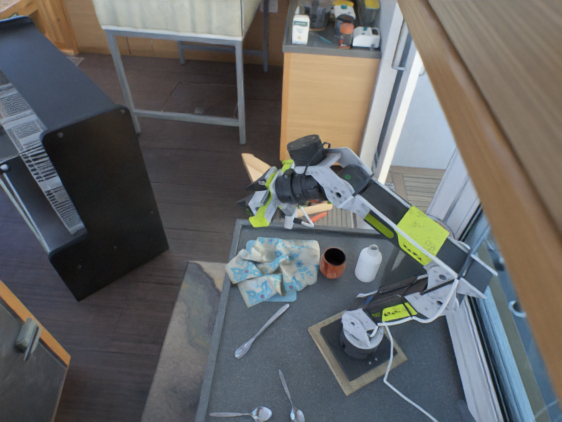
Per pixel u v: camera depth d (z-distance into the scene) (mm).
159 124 3145
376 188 639
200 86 3600
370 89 2311
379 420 842
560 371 137
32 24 2141
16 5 2421
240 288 1056
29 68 1786
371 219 617
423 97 2477
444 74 271
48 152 1426
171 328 1920
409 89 2020
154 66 3837
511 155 186
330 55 2161
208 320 1959
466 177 983
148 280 2114
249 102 3440
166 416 1640
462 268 575
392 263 1042
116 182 1718
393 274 1049
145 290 2070
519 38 187
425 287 653
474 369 852
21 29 2087
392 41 2003
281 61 3927
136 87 3539
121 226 1887
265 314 1009
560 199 150
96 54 3970
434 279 603
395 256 1018
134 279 2115
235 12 2241
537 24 173
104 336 1881
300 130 2561
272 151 2961
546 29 166
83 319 1937
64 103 1590
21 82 1695
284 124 2534
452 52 268
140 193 1851
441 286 596
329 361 916
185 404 1677
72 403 1662
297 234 1205
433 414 855
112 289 2065
